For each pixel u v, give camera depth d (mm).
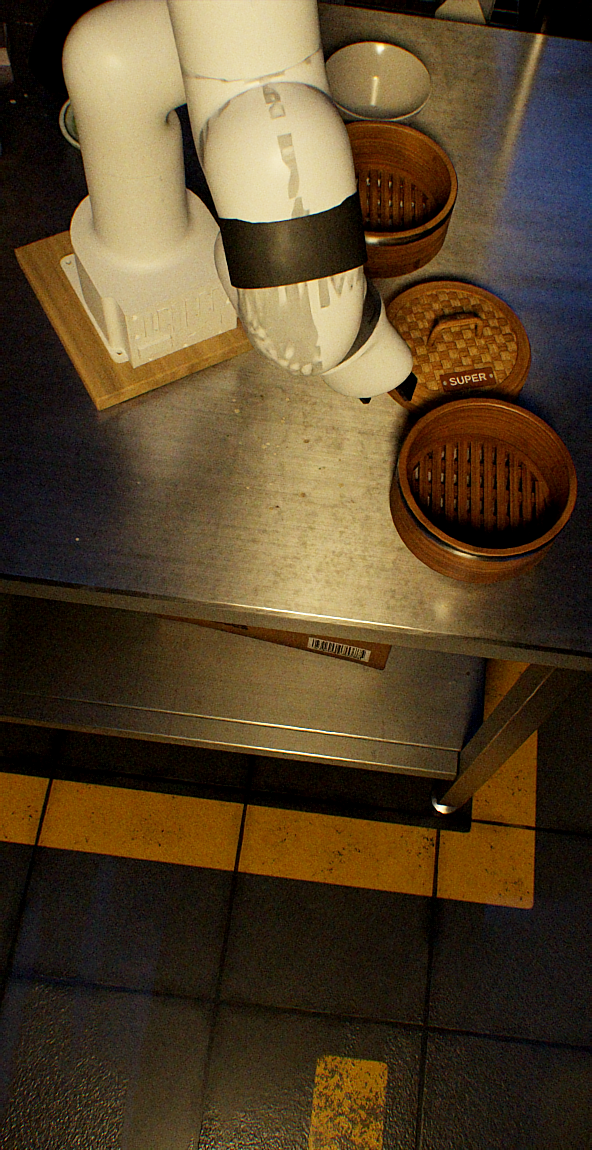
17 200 1018
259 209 545
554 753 1639
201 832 1548
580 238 1048
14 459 893
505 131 1106
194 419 923
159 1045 1420
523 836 1579
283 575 864
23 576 848
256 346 627
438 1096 1417
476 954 1500
